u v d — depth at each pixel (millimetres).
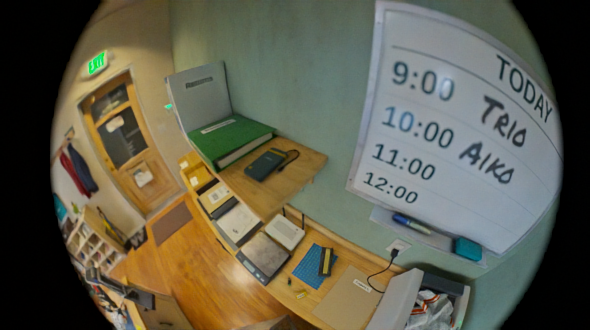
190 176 1419
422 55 180
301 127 470
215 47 529
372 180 393
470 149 190
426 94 213
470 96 153
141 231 1175
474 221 220
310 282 539
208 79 517
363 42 240
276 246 646
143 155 1300
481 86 127
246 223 767
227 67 548
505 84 82
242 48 439
